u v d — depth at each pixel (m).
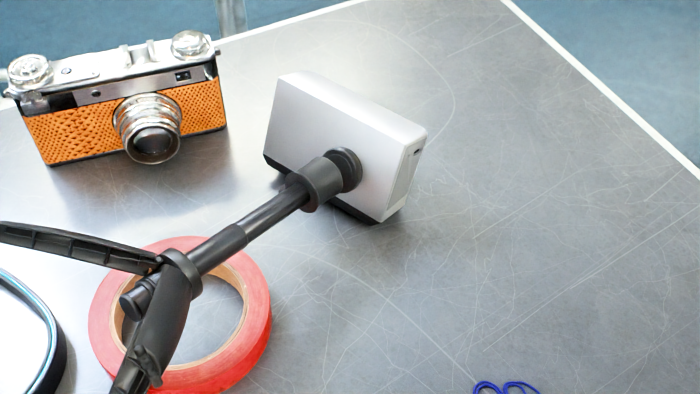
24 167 0.515
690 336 0.428
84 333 0.429
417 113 0.552
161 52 0.488
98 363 0.416
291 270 0.458
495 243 0.472
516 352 0.421
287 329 0.431
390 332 0.430
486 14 0.633
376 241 0.473
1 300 0.443
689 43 1.974
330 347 0.423
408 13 0.634
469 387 0.407
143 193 0.499
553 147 0.529
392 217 0.486
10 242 0.355
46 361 0.398
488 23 0.625
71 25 2.021
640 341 0.426
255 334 0.408
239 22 1.347
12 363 0.416
